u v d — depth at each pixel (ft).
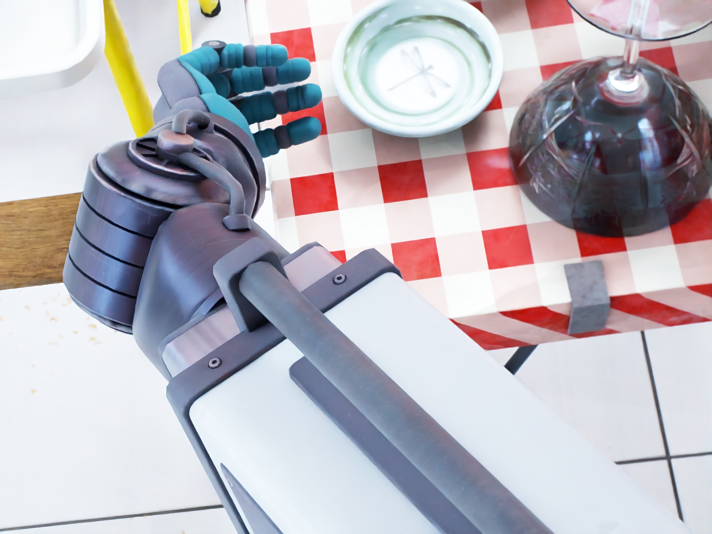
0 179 6.211
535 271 3.130
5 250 4.840
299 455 1.931
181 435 5.706
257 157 2.710
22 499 5.687
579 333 3.211
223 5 6.397
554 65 3.304
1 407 5.835
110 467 5.693
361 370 1.852
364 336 2.022
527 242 3.156
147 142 2.494
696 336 5.612
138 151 2.455
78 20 3.411
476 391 1.906
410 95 3.284
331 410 1.947
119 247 2.420
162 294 2.277
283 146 3.191
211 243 2.284
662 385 5.558
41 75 3.314
